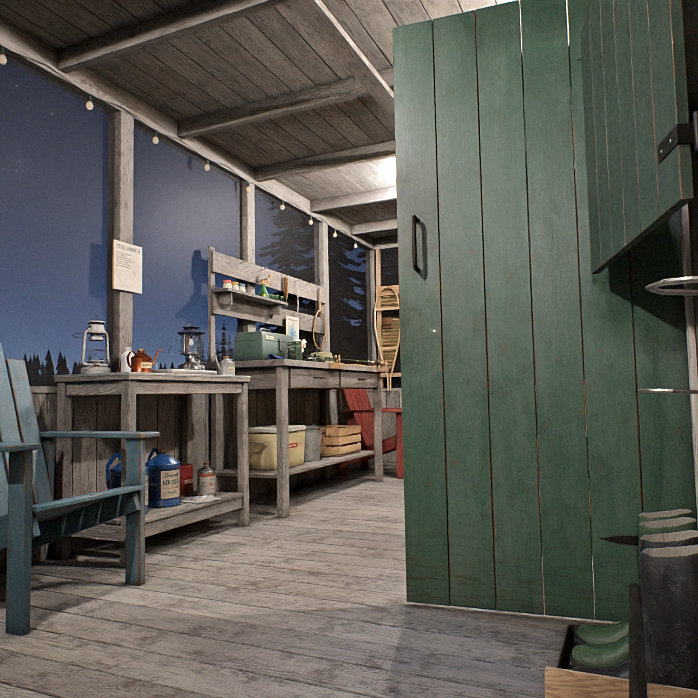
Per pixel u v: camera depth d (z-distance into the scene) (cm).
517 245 195.7
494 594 191.7
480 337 197.9
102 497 209.6
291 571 242.5
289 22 266.7
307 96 324.5
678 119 112.5
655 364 180.5
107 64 297.4
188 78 311.8
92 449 292.6
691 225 166.5
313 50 288.9
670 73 114.8
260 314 425.2
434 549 198.7
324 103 322.2
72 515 238.0
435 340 202.7
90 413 292.5
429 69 209.0
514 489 191.5
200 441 366.4
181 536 307.3
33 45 273.0
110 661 162.3
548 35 196.5
